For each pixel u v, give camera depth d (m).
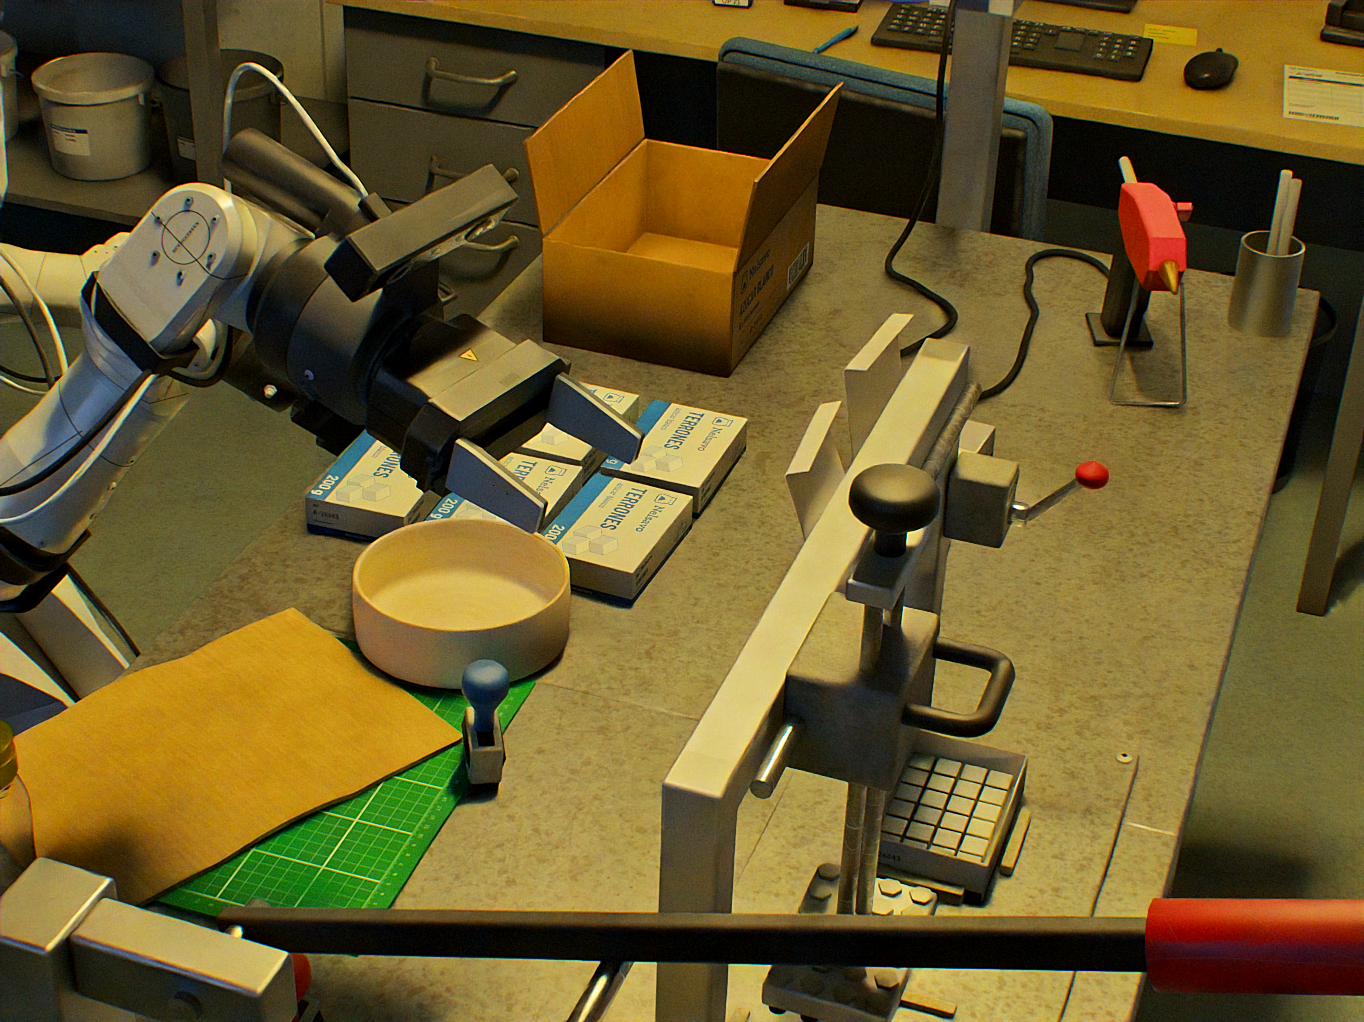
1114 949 0.642
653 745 1.519
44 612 1.822
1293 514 3.436
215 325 1.921
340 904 1.366
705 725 1.049
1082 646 1.635
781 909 1.368
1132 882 1.410
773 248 2.030
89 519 1.286
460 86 3.248
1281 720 2.974
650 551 1.675
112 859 1.388
